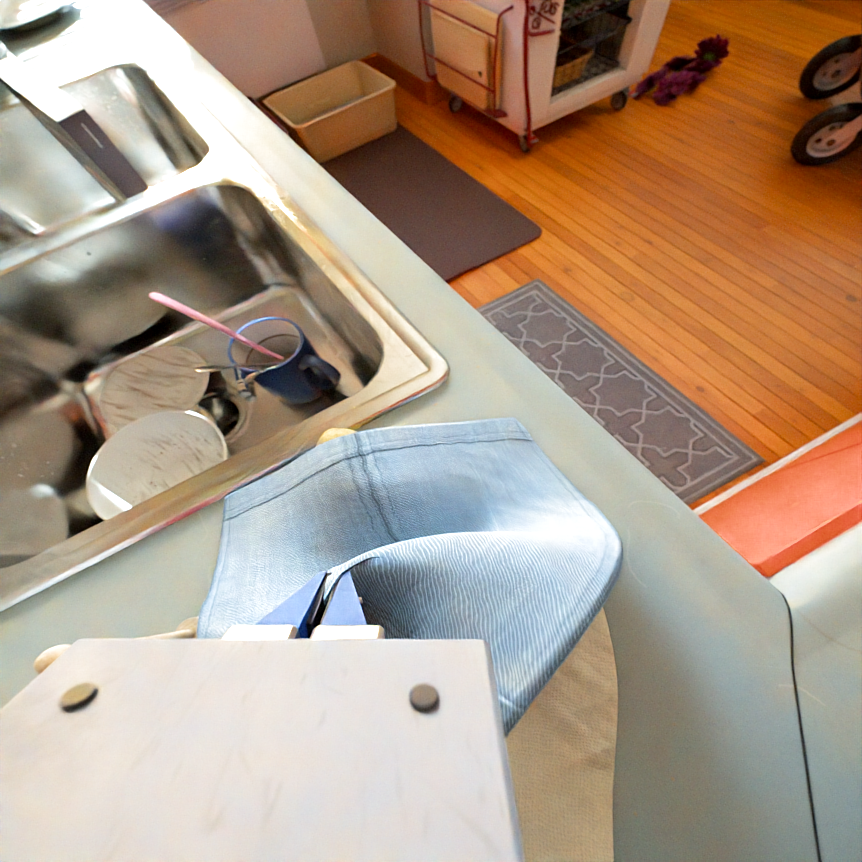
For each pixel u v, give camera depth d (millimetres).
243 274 555
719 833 190
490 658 96
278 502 276
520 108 1471
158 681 91
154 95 620
